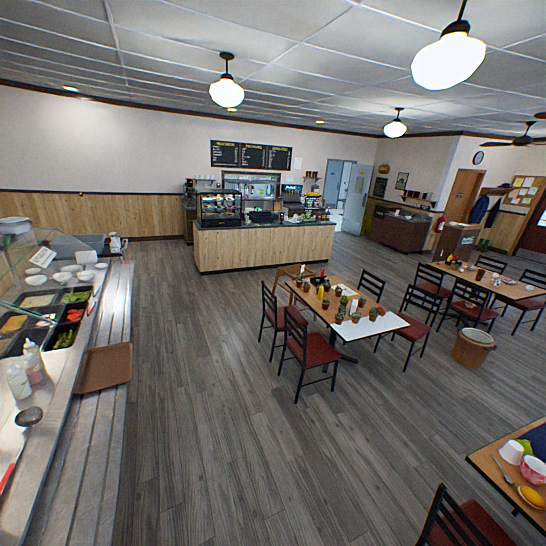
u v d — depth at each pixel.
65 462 1.262
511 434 1.620
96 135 5.443
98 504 1.130
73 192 5.644
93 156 5.552
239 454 2.110
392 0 1.428
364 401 2.656
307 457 2.127
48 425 1.351
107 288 2.732
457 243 5.590
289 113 5.232
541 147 6.855
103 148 5.565
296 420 2.412
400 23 1.640
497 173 7.072
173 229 6.749
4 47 2.955
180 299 4.183
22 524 1.031
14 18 2.172
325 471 2.045
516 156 7.092
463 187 6.917
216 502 1.826
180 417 2.361
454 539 1.236
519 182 7.249
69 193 5.625
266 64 2.466
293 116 5.589
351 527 1.766
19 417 1.336
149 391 2.586
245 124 6.458
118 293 2.657
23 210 5.467
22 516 1.050
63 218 5.763
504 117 4.383
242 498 1.854
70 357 1.762
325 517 1.798
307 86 3.138
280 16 1.640
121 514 1.752
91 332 2.093
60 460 1.270
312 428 2.353
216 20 1.741
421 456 2.211
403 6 1.475
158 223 6.551
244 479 1.957
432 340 3.667
